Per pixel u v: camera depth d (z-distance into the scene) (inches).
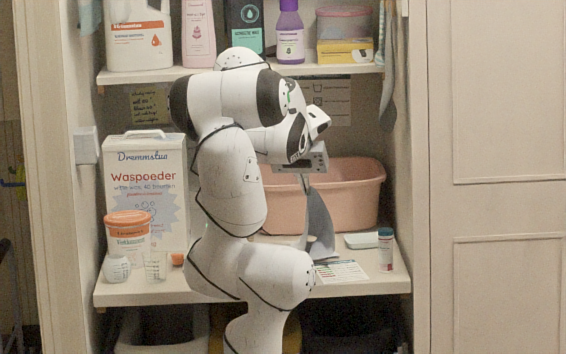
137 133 126.41
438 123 111.92
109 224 121.42
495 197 113.64
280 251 95.78
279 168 116.93
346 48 127.25
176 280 118.74
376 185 130.17
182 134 127.70
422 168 112.90
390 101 116.78
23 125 111.14
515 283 115.64
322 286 116.09
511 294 115.89
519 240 114.66
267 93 91.97
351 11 136.94
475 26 109.92
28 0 108.52
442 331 116.60
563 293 115.86
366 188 129.50
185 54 128.51
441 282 115.45
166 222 126.62
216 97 92.54
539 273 115.46
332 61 127.77
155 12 127.74
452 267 115.13
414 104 111.51
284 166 115.88
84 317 116.00
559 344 117.08
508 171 113.09
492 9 109.58
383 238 117.37
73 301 115.12
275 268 94.97
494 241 114.63
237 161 91.42
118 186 125.87
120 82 126.34
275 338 97.72
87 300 118.64
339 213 129.84
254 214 93.58
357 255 123.60
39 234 113.54
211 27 127.89
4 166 146.28
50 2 108.61
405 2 108.48
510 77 111.05
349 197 129.39
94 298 115.93
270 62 130.17
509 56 110.60
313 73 126.53
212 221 93.91
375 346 120.55
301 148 108.74
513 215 114.08
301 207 129.39
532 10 109.66
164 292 115.94
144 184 125.74
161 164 125.20
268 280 95.04
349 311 137.03
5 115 114.06
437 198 113.55
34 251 113.91
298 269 94.88
